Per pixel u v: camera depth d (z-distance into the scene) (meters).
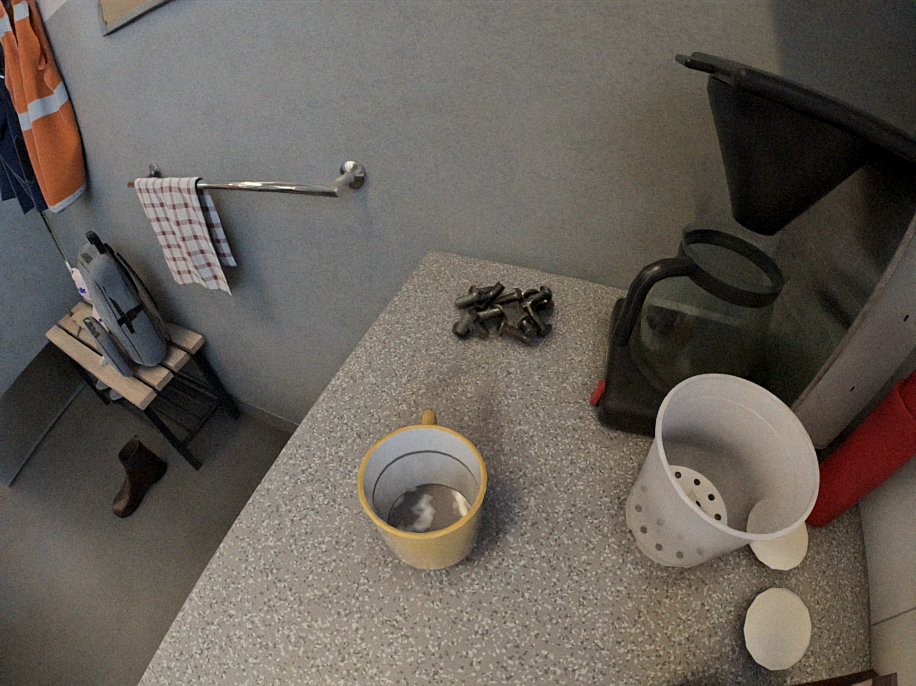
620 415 0.355
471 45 0.400
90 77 0.573
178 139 0.634
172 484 1.205
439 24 0.391
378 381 0.421
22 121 0.569
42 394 1.255
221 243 0.718
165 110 0.591
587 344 0.459
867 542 0.247
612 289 0.535
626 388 0.366
